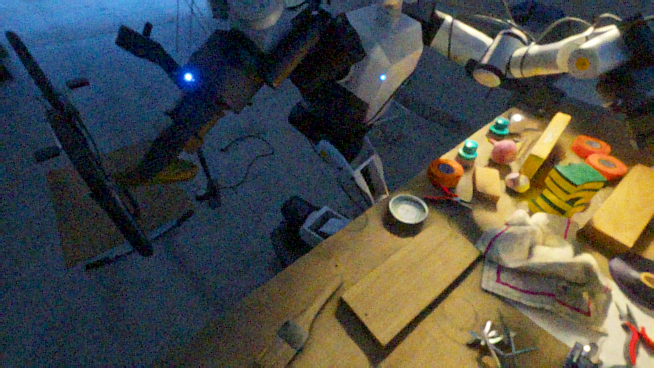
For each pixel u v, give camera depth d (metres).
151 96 2.989
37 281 1.547
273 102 2.961
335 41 0.549
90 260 1.643
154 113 2.759
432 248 0.660
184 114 0.356
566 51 0.649
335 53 0.565
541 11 1.983
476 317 0.571
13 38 1.466
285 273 0.629
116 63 3.547
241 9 0.348
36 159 1.354
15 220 1.829
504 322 0.566
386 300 0.572
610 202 0.751
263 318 0.560
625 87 0.550
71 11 5.036
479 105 2.329
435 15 0.827
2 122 2.593
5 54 3.623
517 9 2.074
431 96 2.616
